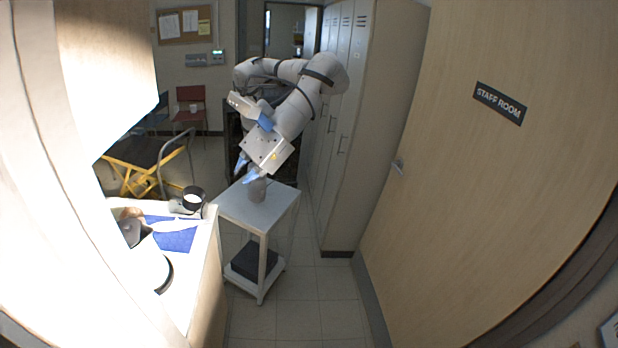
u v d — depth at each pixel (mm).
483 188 622
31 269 101
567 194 274
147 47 343
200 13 2489
